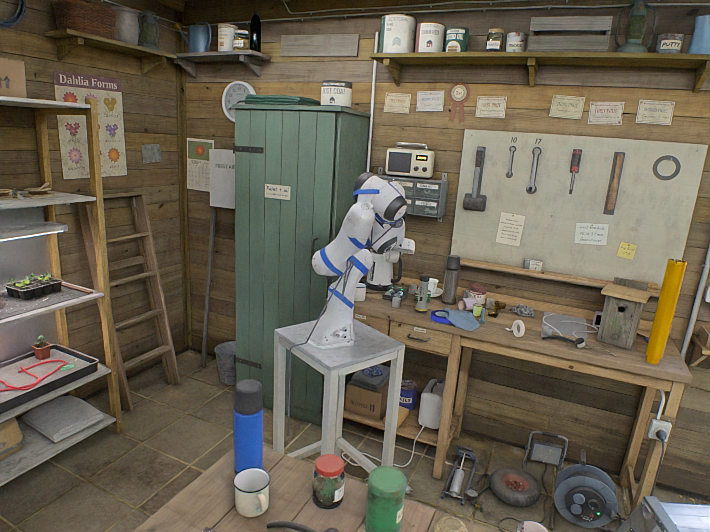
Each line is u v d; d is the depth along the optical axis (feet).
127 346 10.300
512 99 7.637
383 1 8.165
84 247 8.933
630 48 6.290
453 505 7.354
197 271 11.436
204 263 11.285
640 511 4.214
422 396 8.363
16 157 7.488
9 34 7.033
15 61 6.115
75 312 8.978
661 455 5.861
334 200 8.038
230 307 11.233
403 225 6.663
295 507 3.716
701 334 6.971
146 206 9.656
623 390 7.868
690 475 7.675
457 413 8.984
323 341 6.094
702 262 6.973
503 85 7.647
